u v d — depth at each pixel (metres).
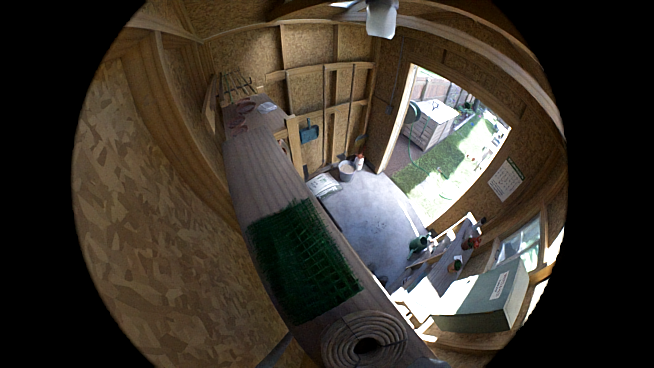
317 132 1.935
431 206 2.303
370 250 1.972
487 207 1.102
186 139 0.265
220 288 0.250
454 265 0.868
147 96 0.142
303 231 0.359
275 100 1.521
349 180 2.663
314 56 1.347
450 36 0.409
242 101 1.165
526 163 0.521
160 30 0.078
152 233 0.137
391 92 1.798
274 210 0.427
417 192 2.533
